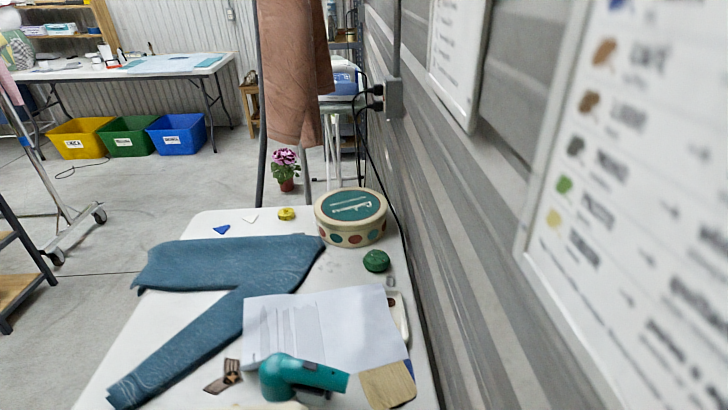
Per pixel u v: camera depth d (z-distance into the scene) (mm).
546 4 278
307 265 871
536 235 277
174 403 614
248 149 3394
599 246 207
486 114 382
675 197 158
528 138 295
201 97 3787
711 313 145
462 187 471
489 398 419
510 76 318
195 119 3559
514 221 328
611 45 191
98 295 1871
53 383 1474
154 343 716
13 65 2924
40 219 2494
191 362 661
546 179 259
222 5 3364
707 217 145
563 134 236
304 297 800
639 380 184
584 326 225
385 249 932
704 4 142
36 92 3703
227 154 3312
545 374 288
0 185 2933
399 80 940
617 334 197
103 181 2937
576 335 229
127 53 3339
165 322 759
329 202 997
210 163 3161
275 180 2858
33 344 1636
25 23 3390
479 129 459
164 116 3510
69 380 1481
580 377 241
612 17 189
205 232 1022
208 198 2656
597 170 205
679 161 155
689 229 152
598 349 213
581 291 226
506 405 371
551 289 259
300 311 768
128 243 2231
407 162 936
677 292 160
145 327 750
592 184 210
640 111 174
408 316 749
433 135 620
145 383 626
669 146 159
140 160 3259
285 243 929
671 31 156
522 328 324
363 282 835
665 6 159
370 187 2703
